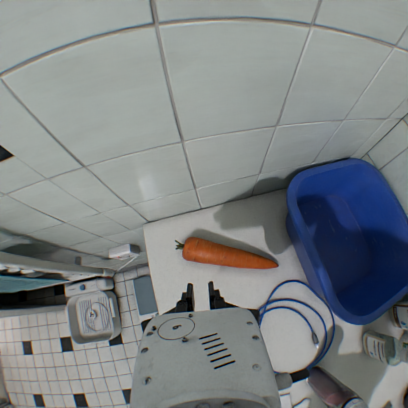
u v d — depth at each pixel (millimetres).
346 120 320
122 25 101
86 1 75
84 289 902
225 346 109
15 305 795
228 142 286
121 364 861
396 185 431
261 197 533
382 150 447
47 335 827
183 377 81
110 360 858
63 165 198
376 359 344
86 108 150
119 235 492
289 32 147
